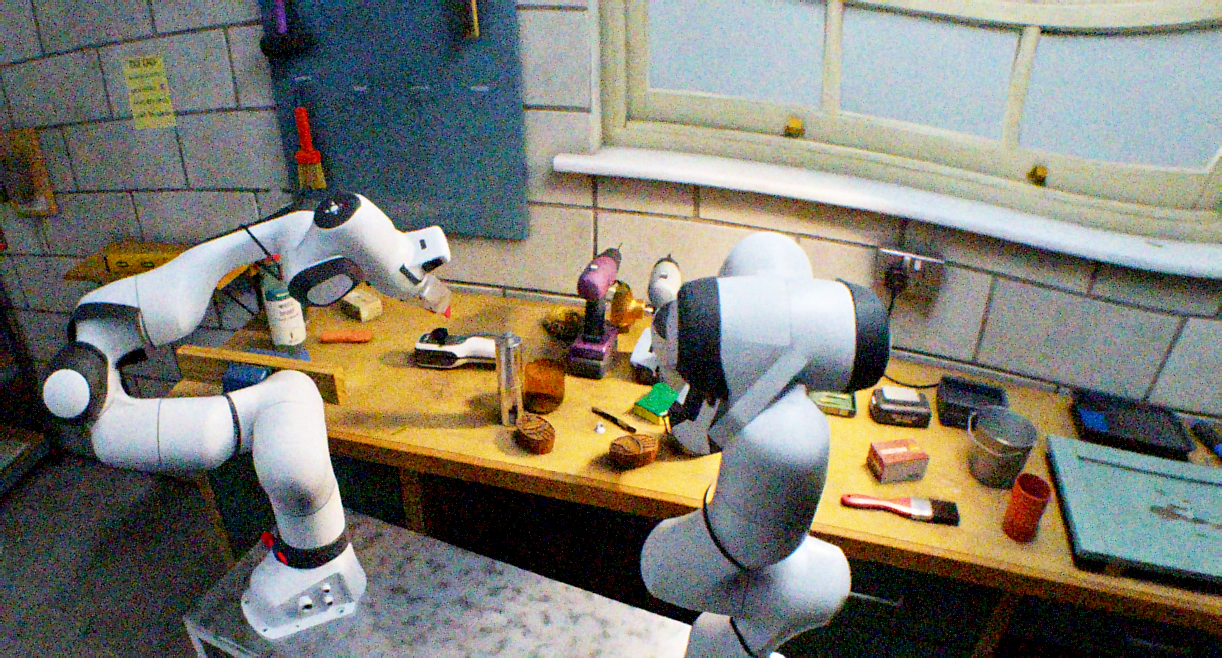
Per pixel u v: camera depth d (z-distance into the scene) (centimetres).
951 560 119.2
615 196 173.0
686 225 170.2
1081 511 115.7
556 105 165.3
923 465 132.6
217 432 121.4
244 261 125.4
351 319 198.7
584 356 166.7
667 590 94.8
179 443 119.8
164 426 119.3
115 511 293.8
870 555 126.0
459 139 177.7
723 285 72.4
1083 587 109.3
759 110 156.9
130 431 118.7
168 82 198.6
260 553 156.5
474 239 194.3
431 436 158.2
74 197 237.5
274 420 120.6
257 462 118.6
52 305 273.3
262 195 210.5
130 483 306.1
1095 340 139.3
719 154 165.0
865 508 130.5
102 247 246.0
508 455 151.4
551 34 155.5
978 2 121.3
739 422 72.5
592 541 231.6
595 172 167.0
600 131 171.2
